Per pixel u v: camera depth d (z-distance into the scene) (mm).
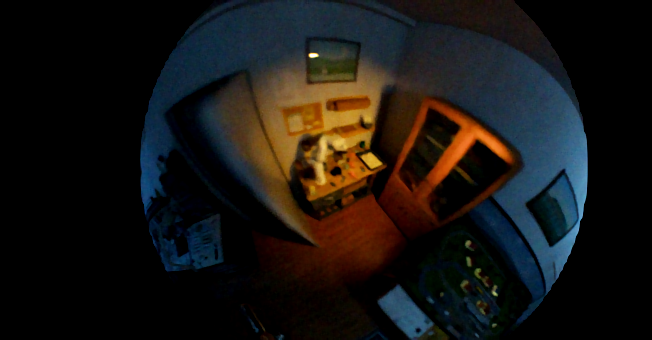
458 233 1188
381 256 1661
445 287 792
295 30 594
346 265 1518
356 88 1291
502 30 252
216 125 200
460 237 1158
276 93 871
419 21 820
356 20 737
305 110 1136
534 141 501
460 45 697
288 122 1112
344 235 1816
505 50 408
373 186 2210
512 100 568
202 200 747
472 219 1193
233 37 353
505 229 835
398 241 1844
